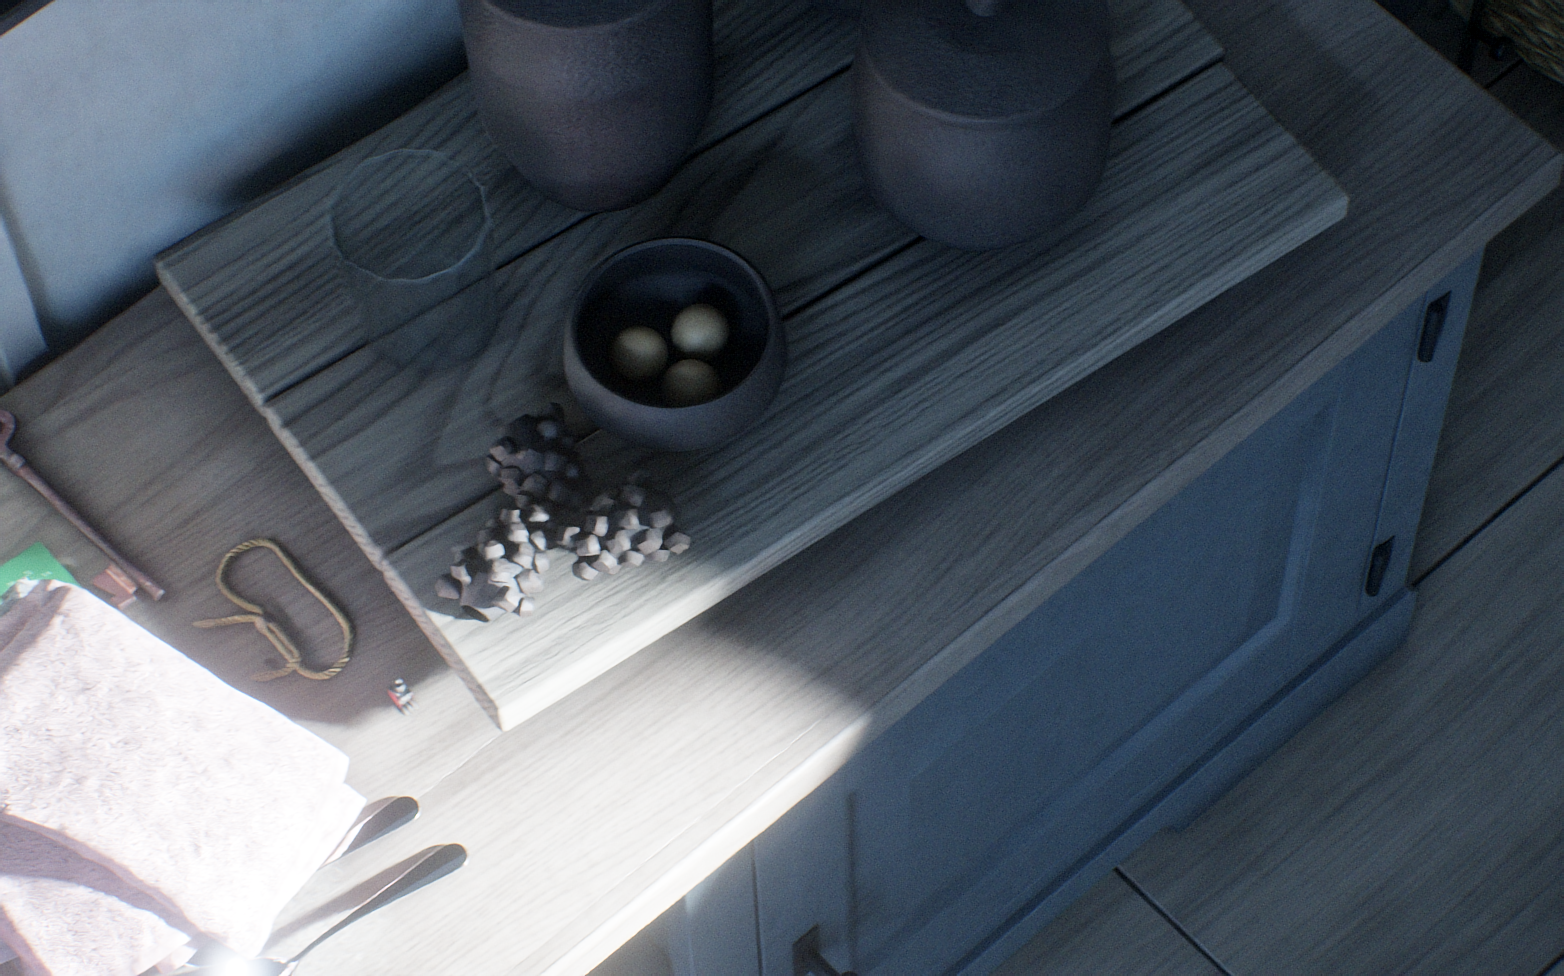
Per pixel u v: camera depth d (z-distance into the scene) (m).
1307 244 2.090
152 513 2.024
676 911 2.041
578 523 1.919
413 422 1.994
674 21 1.929
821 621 1.984
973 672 2.085
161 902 1.865
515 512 1.919
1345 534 2.374
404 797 1.937
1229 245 2.036
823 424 1.988
